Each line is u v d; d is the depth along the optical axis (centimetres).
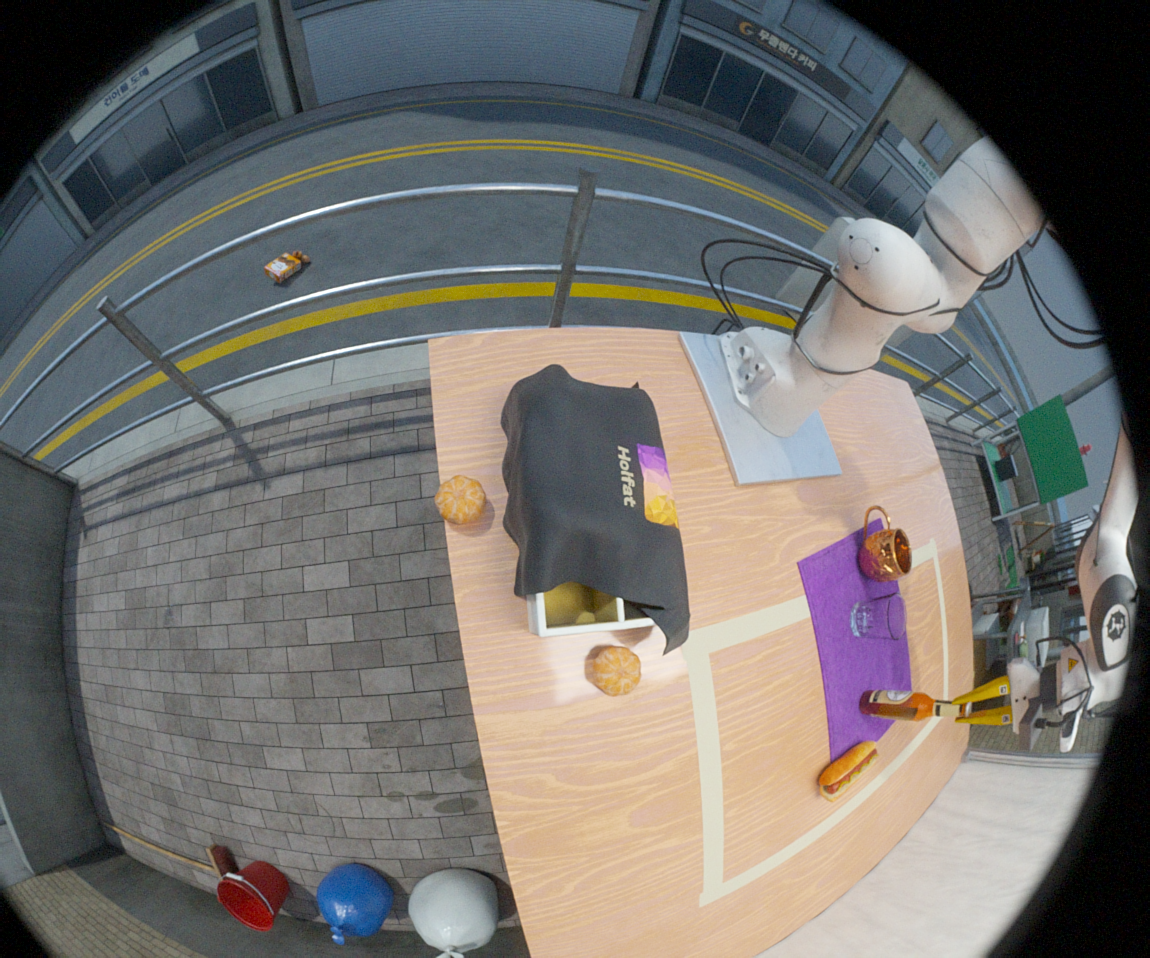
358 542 126.7
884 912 20.3
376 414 137.6
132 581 112.7
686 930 33.1
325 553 124.8
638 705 41.1
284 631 117.5
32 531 79.7
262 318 87.3
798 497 49.2
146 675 105.0
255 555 122.1
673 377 51.5
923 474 56.3
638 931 33.2
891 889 24.6
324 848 99.9
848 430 54.4
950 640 47.5
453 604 124.9
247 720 108.4
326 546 125.4
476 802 110.6
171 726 102.0
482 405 47.6
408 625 122.2
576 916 33.8
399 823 106.2
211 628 114.2
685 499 47.1
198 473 126.5
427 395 140.9
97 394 75.8
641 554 34.1
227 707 108.4
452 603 125.0
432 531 129.6
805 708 42.2
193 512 122.8
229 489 126.4
